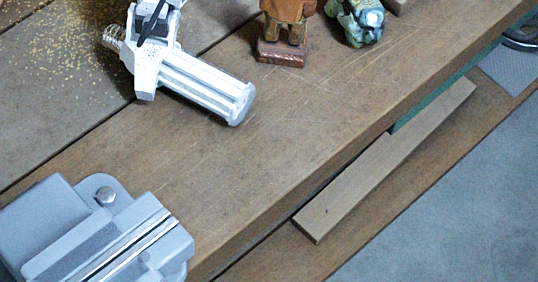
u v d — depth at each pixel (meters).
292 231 1.424
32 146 0.753
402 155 1.489
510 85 1.610
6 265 0.645
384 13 0.804
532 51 1.636
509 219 1.706
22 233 0.630
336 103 0.796
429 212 1.704
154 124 0.772
